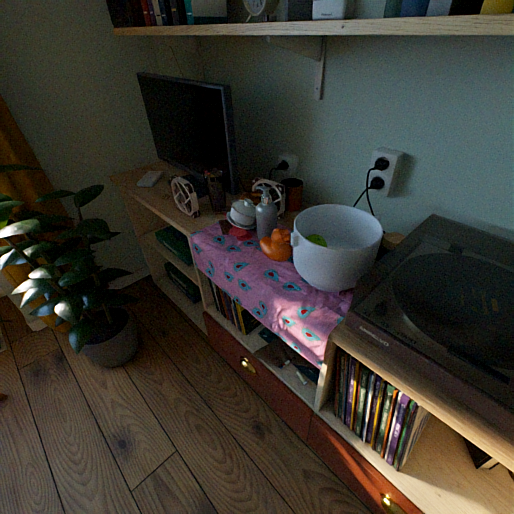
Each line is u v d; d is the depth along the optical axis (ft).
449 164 2.294
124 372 4.407
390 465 2.544
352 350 1.921
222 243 2.859
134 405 4.017
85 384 4.267
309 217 2.418
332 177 3.157
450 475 2.490
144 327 5.073
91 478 3.368
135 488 3.298
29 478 3.376
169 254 4.521
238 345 3.620
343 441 2.764
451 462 2.564
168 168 4.443
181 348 4.726
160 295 5.679
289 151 3.430
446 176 2.348
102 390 4.192
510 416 1.392
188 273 4.161
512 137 1.952
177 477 3.364
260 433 3.716
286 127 3.298
